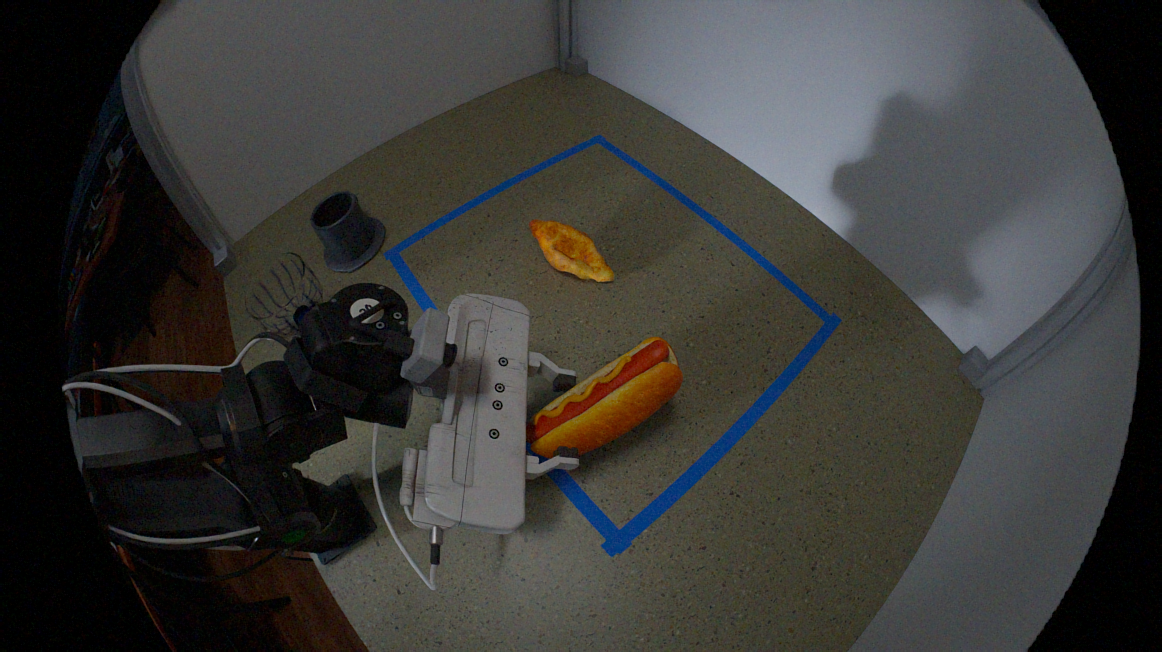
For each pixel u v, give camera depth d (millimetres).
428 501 260
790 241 629
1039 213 311
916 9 308
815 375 511
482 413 312
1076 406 220
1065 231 279
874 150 499
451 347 262
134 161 1005
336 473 426
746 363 519
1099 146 146
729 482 442
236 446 194
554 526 415
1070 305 287
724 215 651
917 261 536
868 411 483
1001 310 432
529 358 365
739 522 418
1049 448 242
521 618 360
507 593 374
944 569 295
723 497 433
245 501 248
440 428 291
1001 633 128
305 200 668
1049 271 328
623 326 542
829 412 484
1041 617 79
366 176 696
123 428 125
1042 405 303
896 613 309
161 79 285
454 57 718
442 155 720
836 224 636
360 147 716
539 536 408
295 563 1011
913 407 484
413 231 621
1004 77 261
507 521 272
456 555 391
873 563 379
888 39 372
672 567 393
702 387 502
